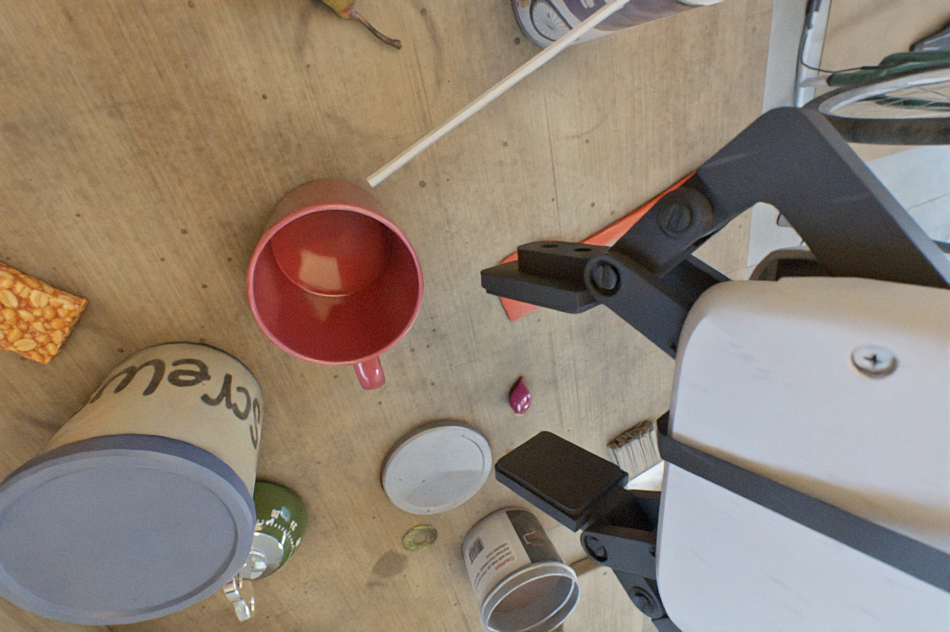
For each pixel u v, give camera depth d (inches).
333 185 9.61
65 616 8.11
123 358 11.01
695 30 12.10
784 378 3.01
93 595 8.20
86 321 10.43
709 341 3.40
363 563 16.49
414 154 4.75
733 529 3.59
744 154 3.34
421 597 18.33
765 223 63.02
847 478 2.83
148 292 10.59
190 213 10.19
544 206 12.87
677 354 3.80
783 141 3.13
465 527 17.38
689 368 3.59
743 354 3.20
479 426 15.48
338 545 15.74
